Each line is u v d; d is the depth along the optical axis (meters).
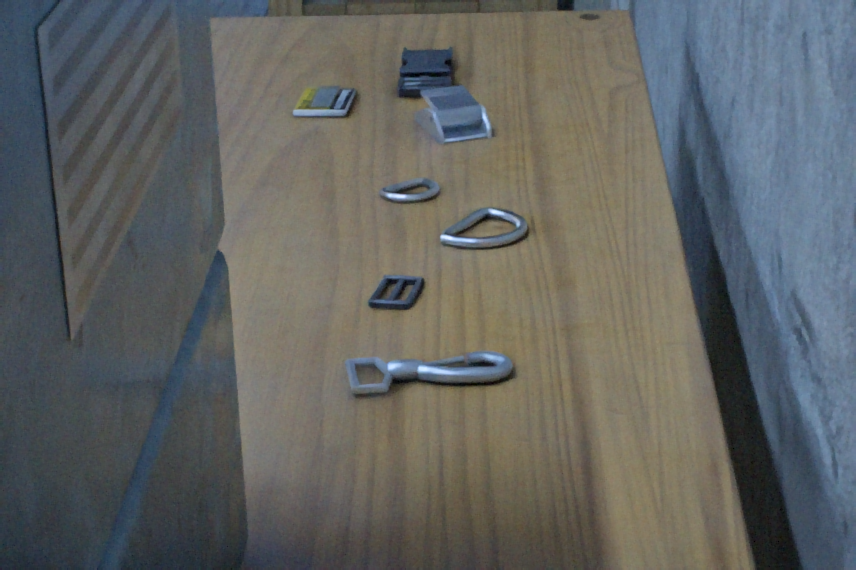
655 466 0.753
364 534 0.712
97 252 0.452
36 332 0.396
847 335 0.726
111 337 0.468
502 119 1.162
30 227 0.392
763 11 0.961
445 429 0.788
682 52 1.435
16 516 0.378
